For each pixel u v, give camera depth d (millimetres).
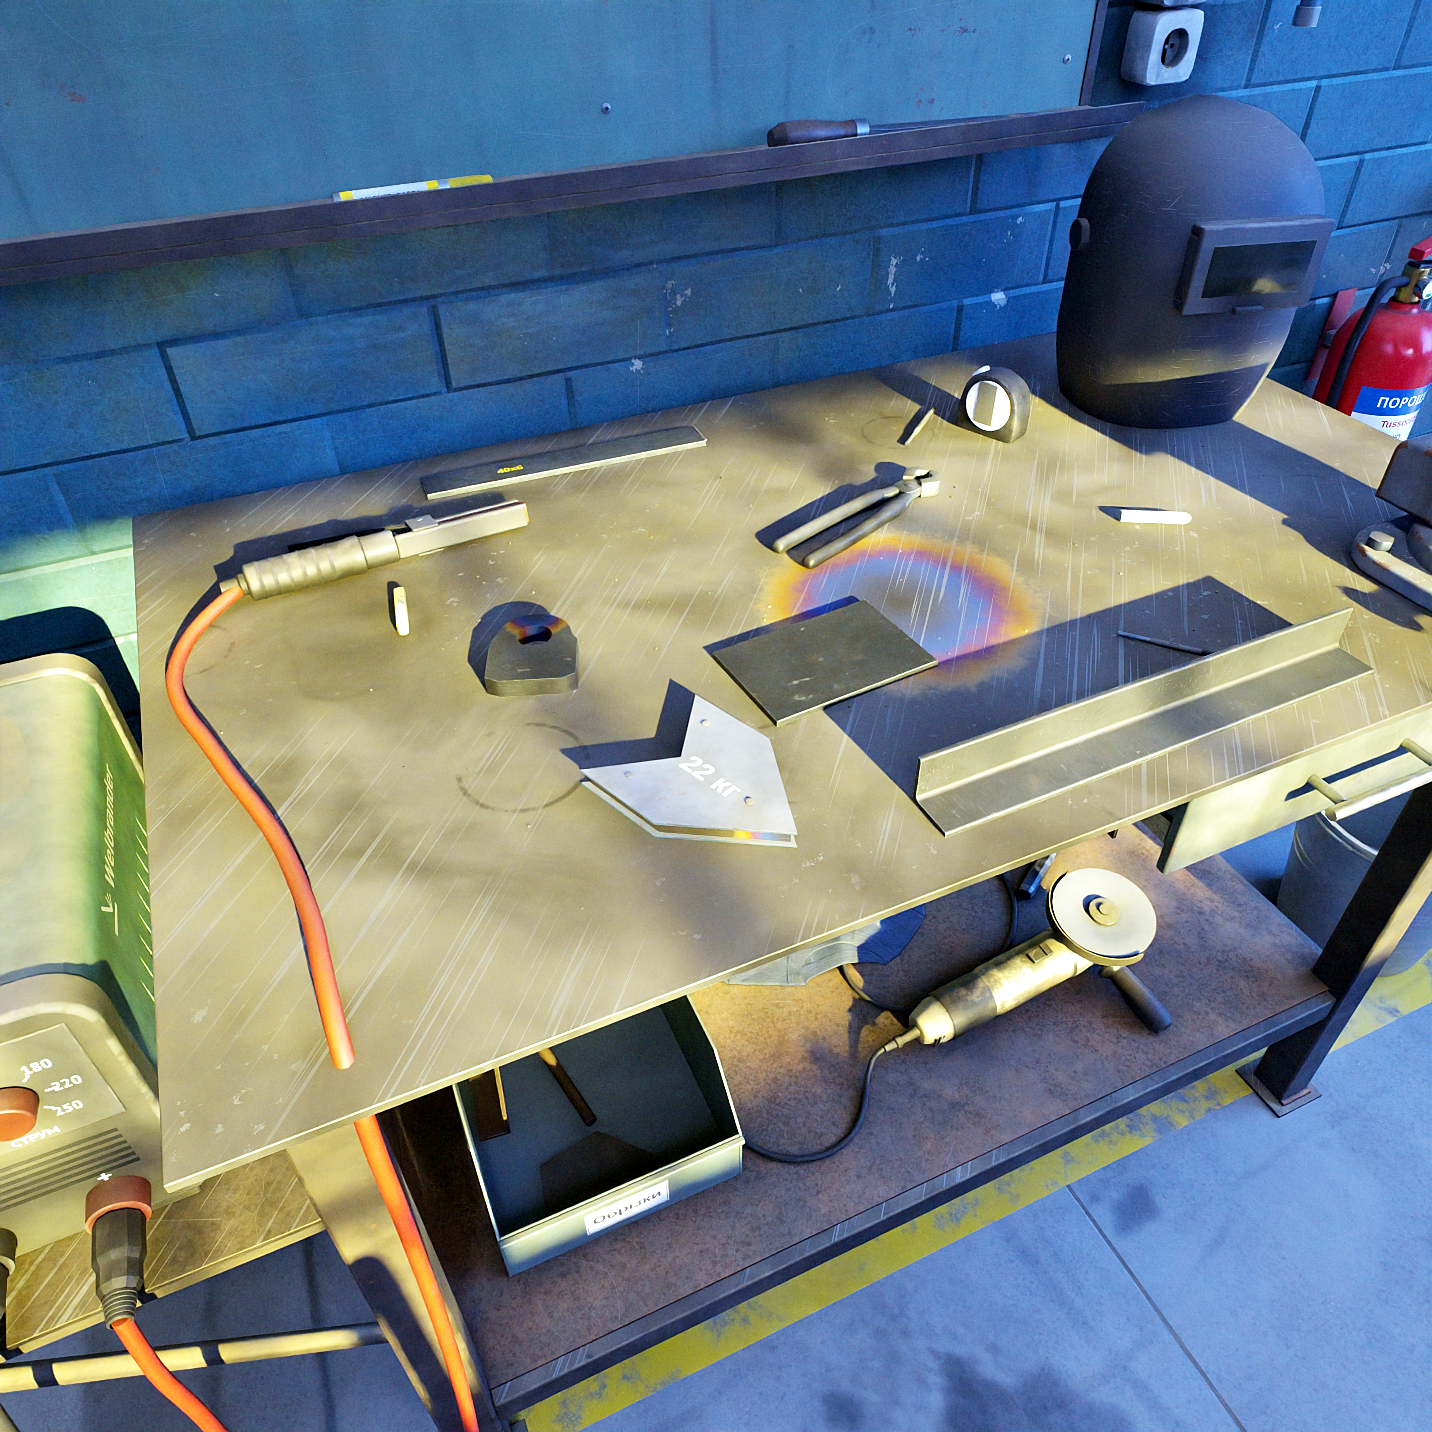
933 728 788
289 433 1096
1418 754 916
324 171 947
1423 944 1558
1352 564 951
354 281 1037
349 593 939
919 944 1383
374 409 1120
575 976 623
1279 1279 1293
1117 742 767
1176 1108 1465
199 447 1069
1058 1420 1183
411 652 870
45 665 921
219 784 753
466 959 634
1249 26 1281
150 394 1022
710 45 1017
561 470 1103
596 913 659
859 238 1233
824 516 1003
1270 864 1802
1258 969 1346
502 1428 1023
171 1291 803
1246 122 1032
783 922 652
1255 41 1299
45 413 994
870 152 1049
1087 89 1205
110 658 1157
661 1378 1220
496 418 1180
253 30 868
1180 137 1029
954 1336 1250
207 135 896
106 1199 758
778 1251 1090
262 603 929
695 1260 1084
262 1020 604
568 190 953
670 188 989
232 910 665
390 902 668
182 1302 1291
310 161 938
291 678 846
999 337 1398
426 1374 881
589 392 1207
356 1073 577
